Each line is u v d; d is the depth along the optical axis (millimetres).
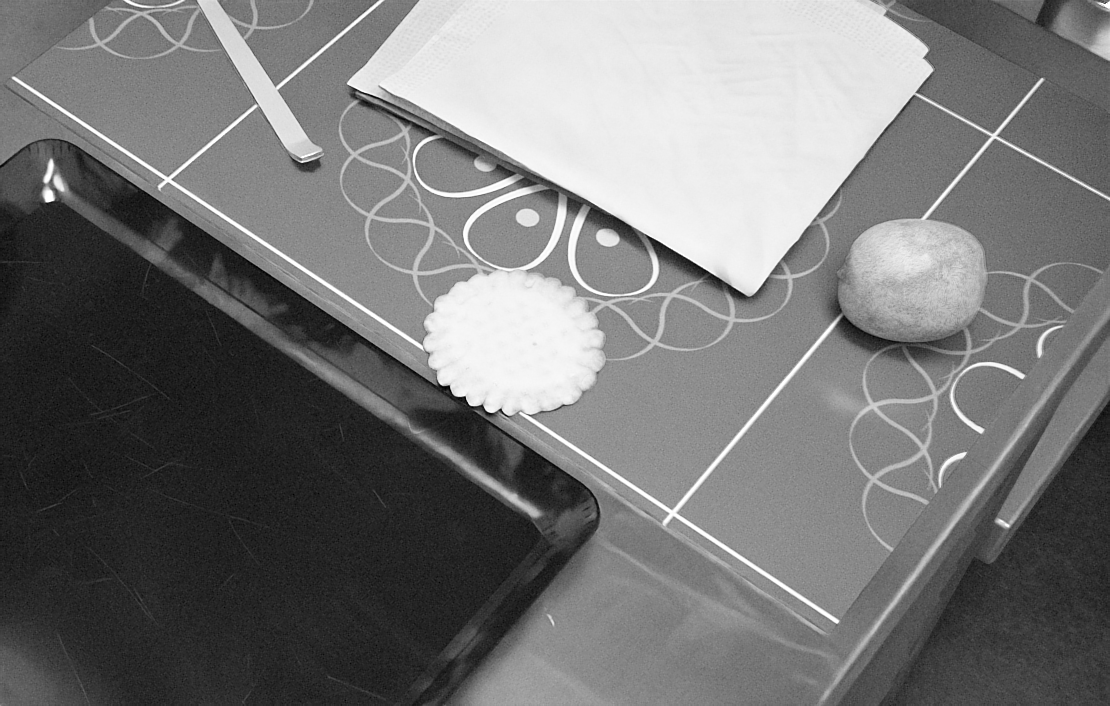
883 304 692
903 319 693
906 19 821
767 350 715
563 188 755
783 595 654
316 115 776
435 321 713
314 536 659
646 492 676
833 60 786
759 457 686
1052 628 1569
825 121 767
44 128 769
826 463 686
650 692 633
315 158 752
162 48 795
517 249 739
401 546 658
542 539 661
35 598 641
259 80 783
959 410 702
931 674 1540
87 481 669
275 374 698
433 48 786
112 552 653
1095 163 776
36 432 680
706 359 711
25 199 740
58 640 632
